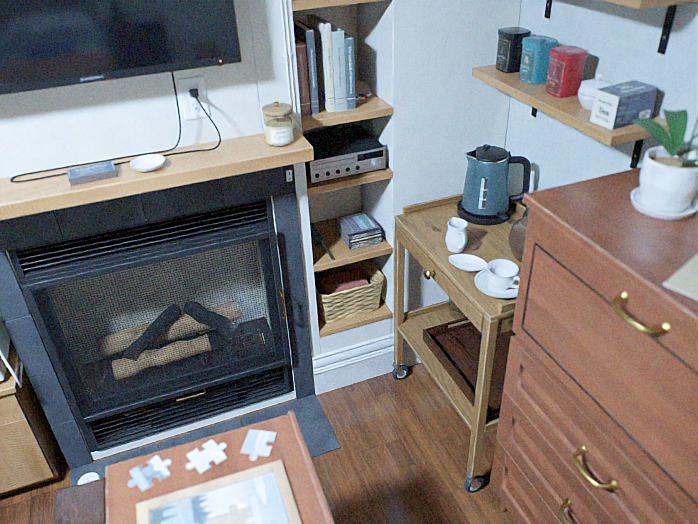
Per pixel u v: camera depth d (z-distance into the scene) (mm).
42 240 1700
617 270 1126
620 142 1422
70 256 1824
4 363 1838
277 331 2198
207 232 1916
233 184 1828
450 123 2019
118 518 1204
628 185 1368
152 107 1639
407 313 2307
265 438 1355
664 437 1129
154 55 1475
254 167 1653
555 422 1474
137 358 2107
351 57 1809
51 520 1990
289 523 1178
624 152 1634
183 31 1472
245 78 1692
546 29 1811
